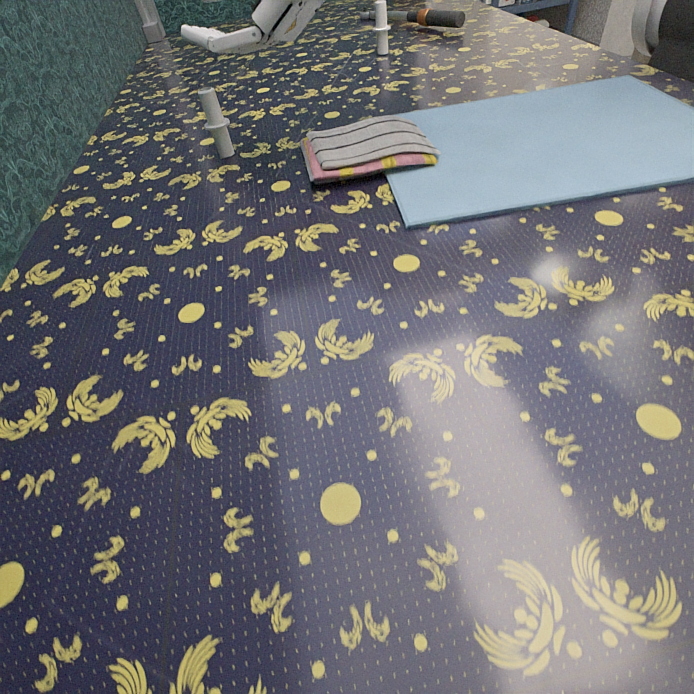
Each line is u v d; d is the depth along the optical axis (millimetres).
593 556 178
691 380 228
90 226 434
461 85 573
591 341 254
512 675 155
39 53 532
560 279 293
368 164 414
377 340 277
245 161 492
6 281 384
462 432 225
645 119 431
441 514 198
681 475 195
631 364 240
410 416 235
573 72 556
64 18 624
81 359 300
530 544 184
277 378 266
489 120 475
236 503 214
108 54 770
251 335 295
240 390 263
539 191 364
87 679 171
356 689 158
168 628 180
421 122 495
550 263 306
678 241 305
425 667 160
